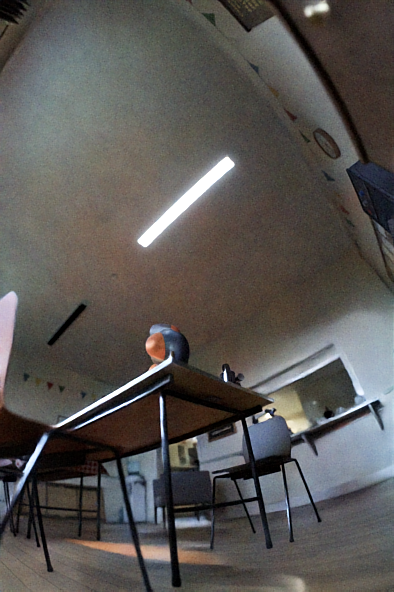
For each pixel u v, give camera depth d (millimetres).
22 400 4236
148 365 5558
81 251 3331
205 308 4397
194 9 1388
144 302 4152
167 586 486
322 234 3489
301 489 2605
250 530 1434
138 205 2964
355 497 1598
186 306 4315
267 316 4410
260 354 4145
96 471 2006
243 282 4048
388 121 326
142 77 1952
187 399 1027
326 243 3614
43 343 4693
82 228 3087
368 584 253
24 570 508
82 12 1409
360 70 281
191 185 2849
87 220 3017
